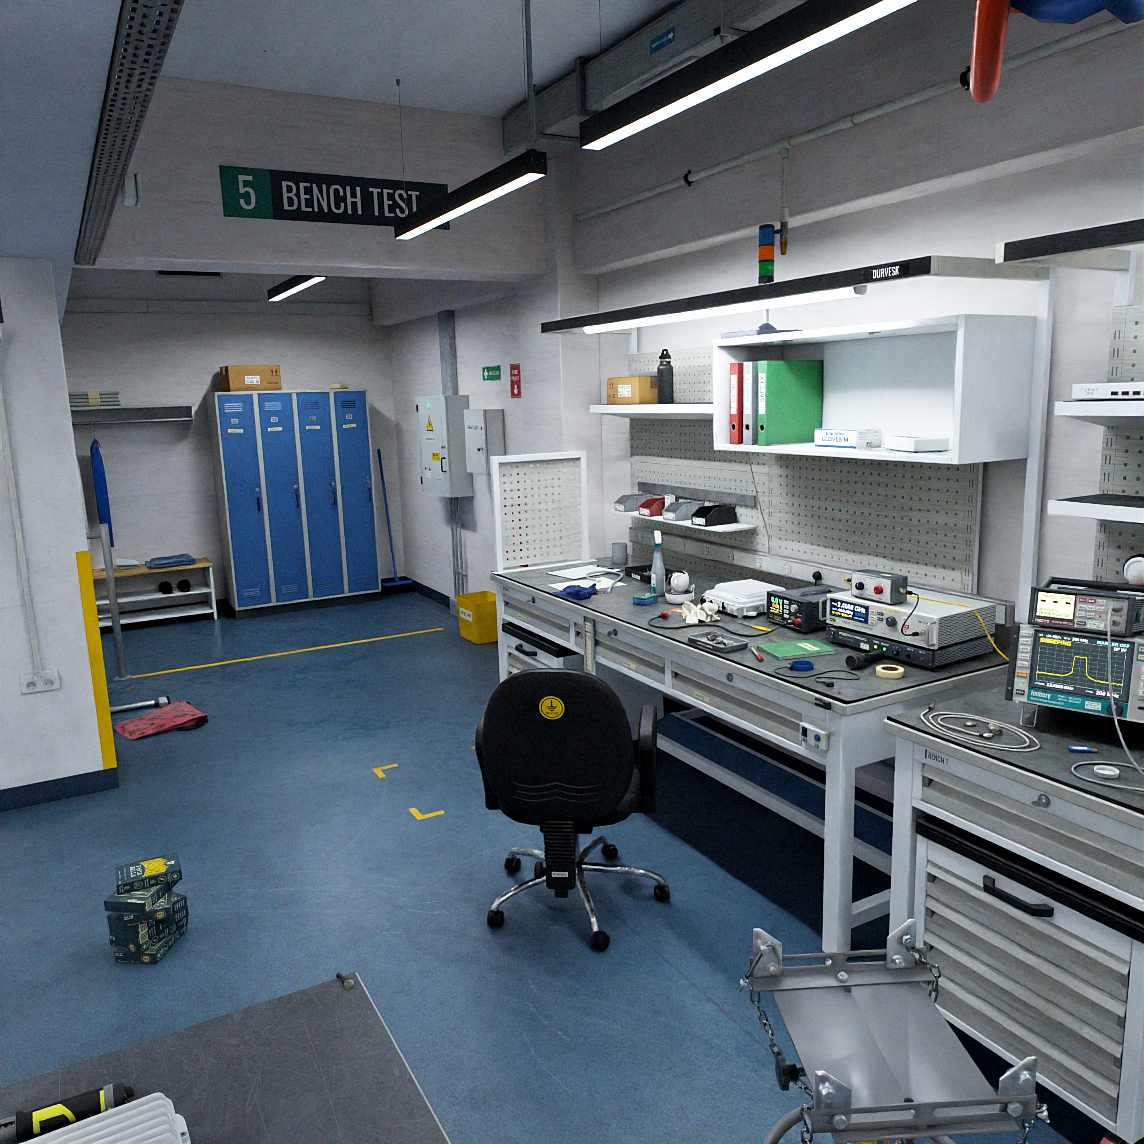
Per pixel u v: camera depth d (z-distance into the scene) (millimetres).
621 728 2745
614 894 3227
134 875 2969
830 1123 1216
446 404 6736
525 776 2800
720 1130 2187
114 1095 1158
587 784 2783
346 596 7911
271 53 3829
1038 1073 2164
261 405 7322
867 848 3146
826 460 3657
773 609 3438
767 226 3509
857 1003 1473
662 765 4323
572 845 2832
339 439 7658
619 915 3097
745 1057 2423
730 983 2726
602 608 3774
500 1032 2547
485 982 2766
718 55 2252
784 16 2049
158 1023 2627
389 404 8281
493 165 4832
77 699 4125
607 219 4656
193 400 7495
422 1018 2614
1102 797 1950
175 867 3012
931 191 3128
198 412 7526
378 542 8417
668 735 4220
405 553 8499
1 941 3057
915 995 1488
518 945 2946
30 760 4070
